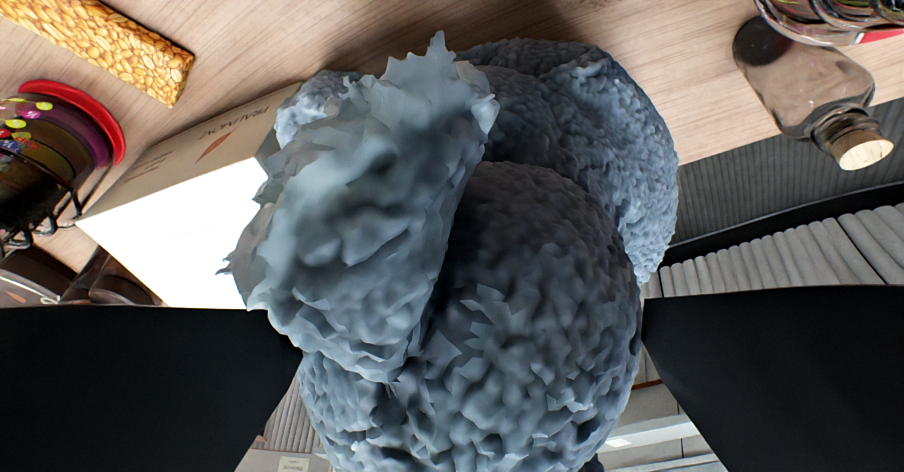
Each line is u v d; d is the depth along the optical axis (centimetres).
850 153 15.1
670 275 147.1
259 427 8.1
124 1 23.4
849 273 110.7
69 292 38.3
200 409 6.5
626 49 23.9
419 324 7.7
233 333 7.6
